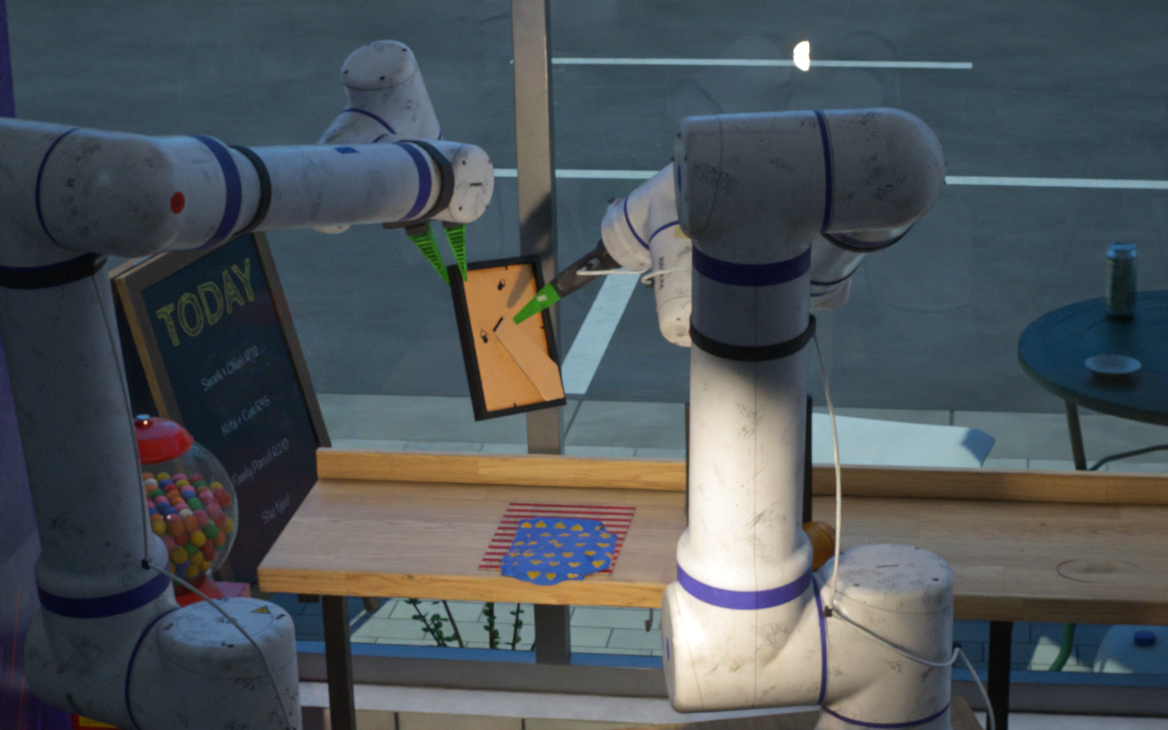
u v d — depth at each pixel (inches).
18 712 147.04
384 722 156.50
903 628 115.70
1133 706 151.80
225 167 107.93
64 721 154.64
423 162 121.28
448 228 136.50
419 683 159.11
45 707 151.39
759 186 104.60
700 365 110.05
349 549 140.15
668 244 128.46
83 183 104.19
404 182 119.63
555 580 135.26
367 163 117.54
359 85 127.56
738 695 116.35
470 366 138.93
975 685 153.02
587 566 136.16
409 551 139.65
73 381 110.42
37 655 117.51
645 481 147.09
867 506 143.81
